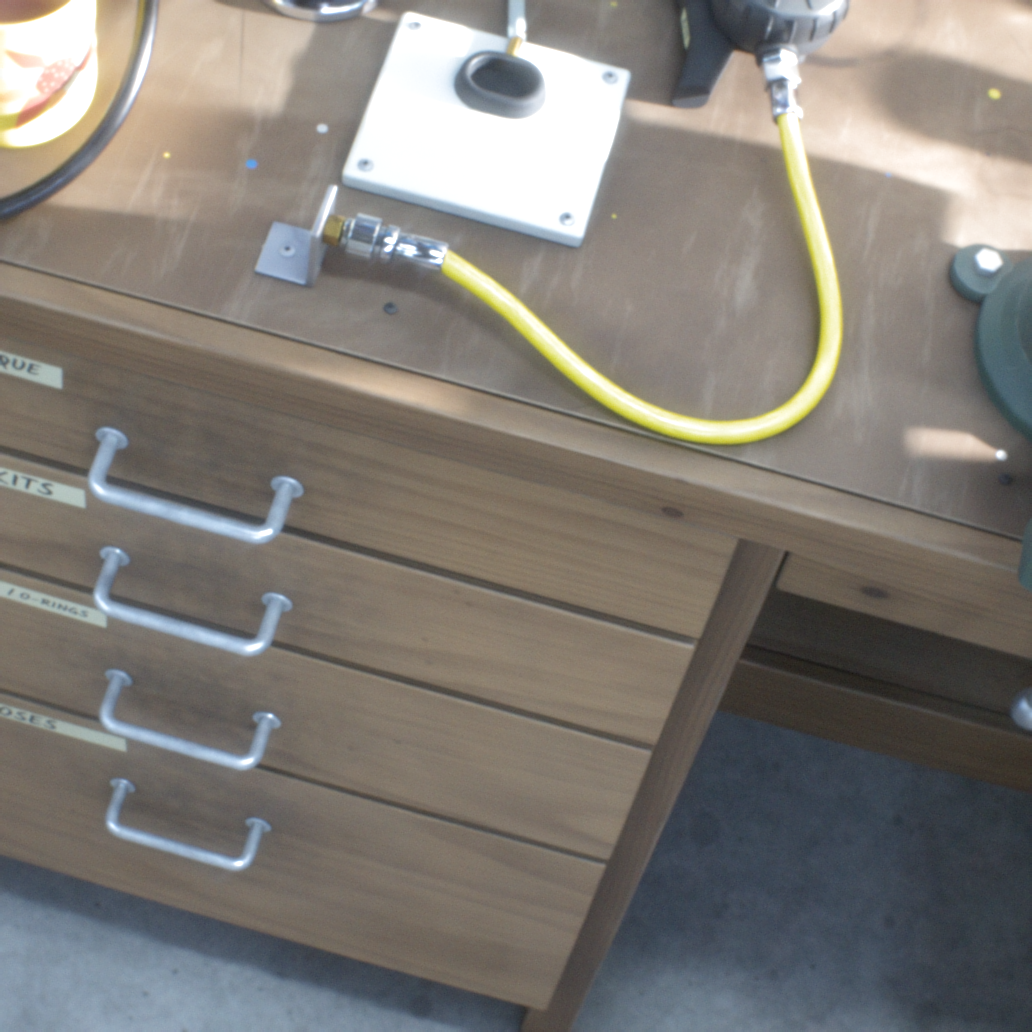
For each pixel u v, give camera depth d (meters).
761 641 1.951
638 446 1.215
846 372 1.251
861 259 1.288
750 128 1.323
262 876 1.783
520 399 1.220
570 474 1.229
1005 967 2.074
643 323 1.251
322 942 1.864
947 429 1.242
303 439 1.279
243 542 1.383
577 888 1.667
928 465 1.230
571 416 1.221
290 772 1.634
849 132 1.331
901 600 1.310
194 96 1.288
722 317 1.259
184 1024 1.962
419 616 1.405
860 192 1.311
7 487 1.396
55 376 1.285
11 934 1.981
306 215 1.258
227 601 1.445
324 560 1.378
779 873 2.093
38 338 1.240
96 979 1.971
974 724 1.938
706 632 1.385
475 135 1.282
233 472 1.323
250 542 1.302
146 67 1.227
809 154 1.319
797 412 1.223
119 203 1.248
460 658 1.435
